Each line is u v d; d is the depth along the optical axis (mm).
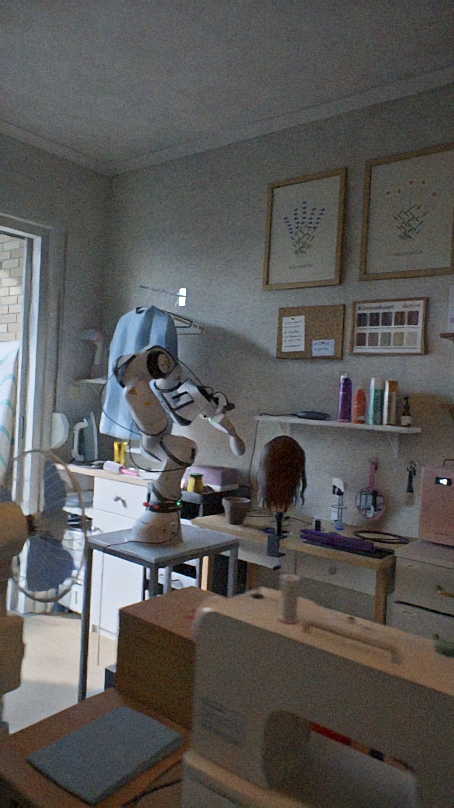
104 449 3566
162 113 2814
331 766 760
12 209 3076
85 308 3495
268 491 2172
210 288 3074
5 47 2326
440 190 2340
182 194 3206
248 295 2923
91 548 2164
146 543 2086
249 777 719
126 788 834
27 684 2556
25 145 3131
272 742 737
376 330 2500
